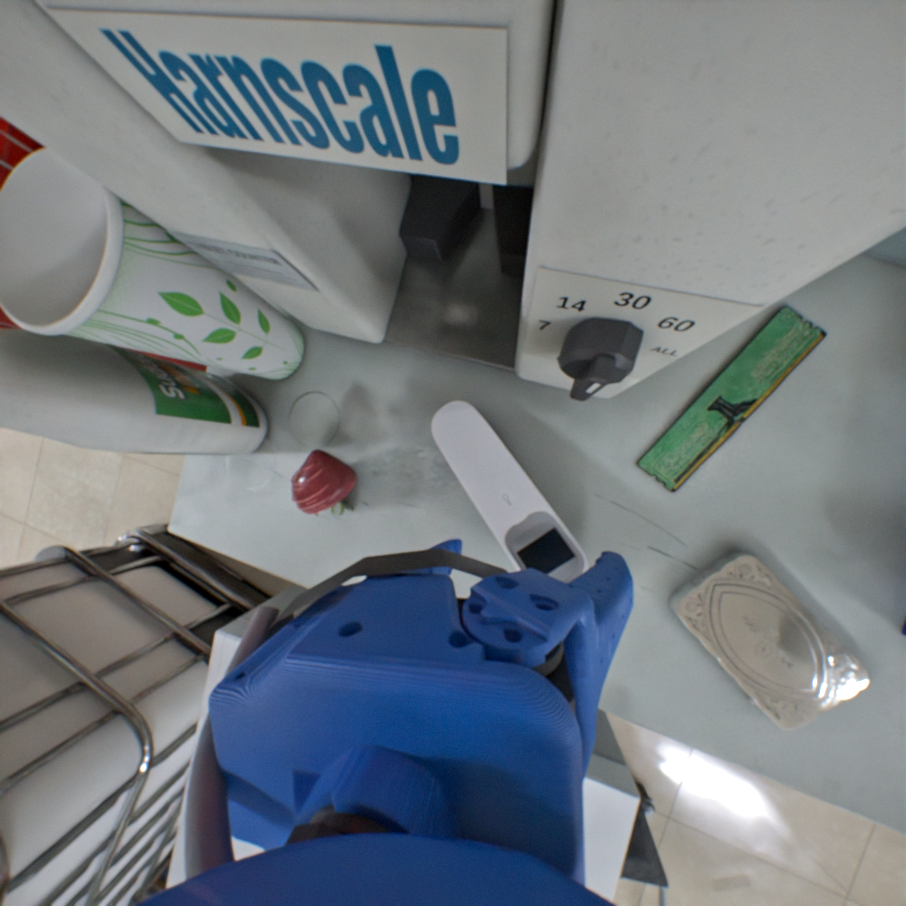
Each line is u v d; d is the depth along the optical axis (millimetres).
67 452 1446
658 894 940
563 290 80
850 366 158
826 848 912
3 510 1523
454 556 76
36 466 1482
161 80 54
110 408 131
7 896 537
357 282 149
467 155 51
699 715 170
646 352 101
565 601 53
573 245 64
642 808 917
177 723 791
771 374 162
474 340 180
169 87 55
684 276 64
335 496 175
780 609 156
